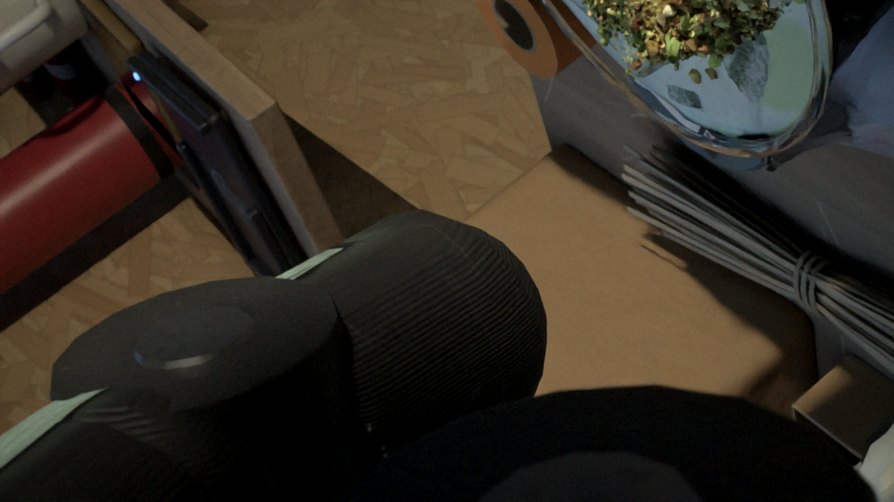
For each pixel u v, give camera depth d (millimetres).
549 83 653
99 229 1022
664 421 61
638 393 63
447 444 62
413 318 119
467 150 972
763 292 592
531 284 131
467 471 60
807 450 57
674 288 607
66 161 929
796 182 517
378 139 1004
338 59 1076
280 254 750
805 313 581
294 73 1079
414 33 1072
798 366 592
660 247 623
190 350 110
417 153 984
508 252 131
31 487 93
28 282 1005
